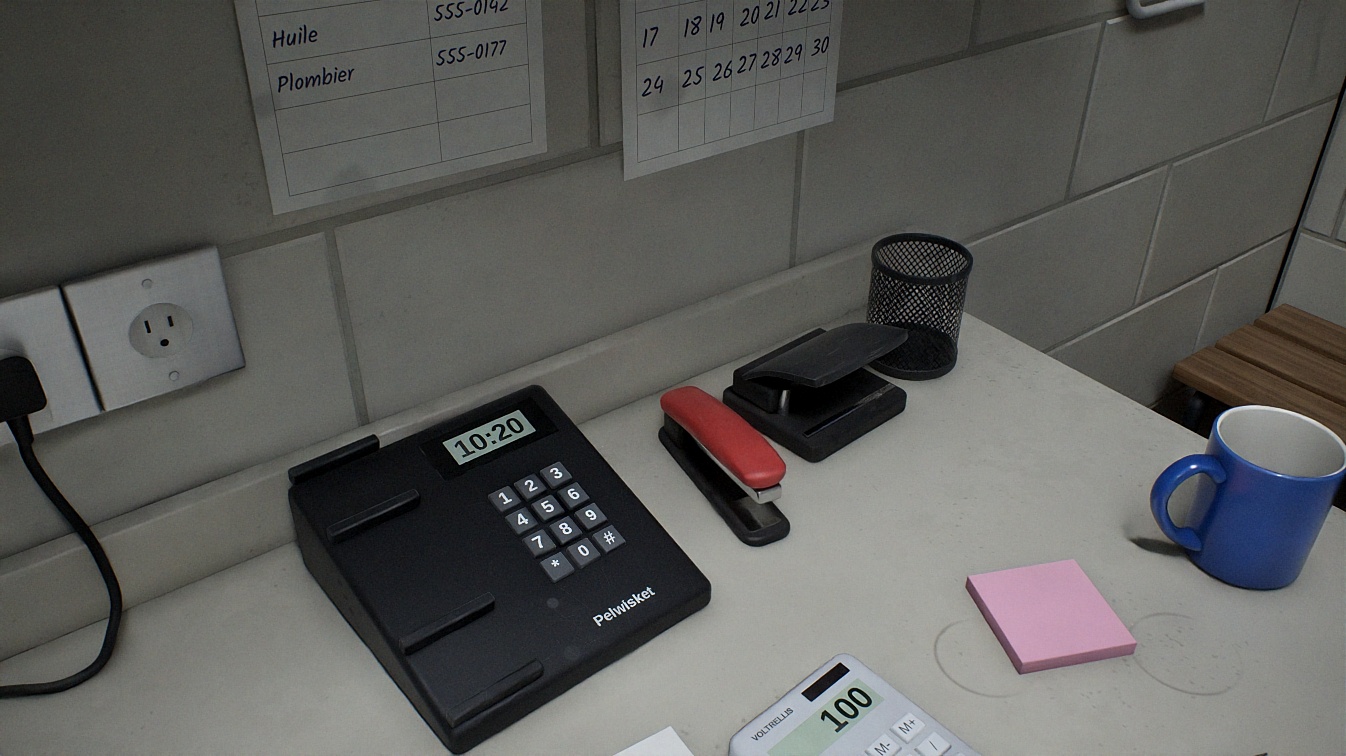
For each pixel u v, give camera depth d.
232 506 0.711
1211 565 0.722
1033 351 0.962
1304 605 0.706
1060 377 0.928
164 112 0.600
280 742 0.615
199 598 0.709
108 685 0.649
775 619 0.695
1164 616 0.698
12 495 0.643
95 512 0.679
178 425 0.686
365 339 0.740
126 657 0.667
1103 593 0.715
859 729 0.602
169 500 0.697
